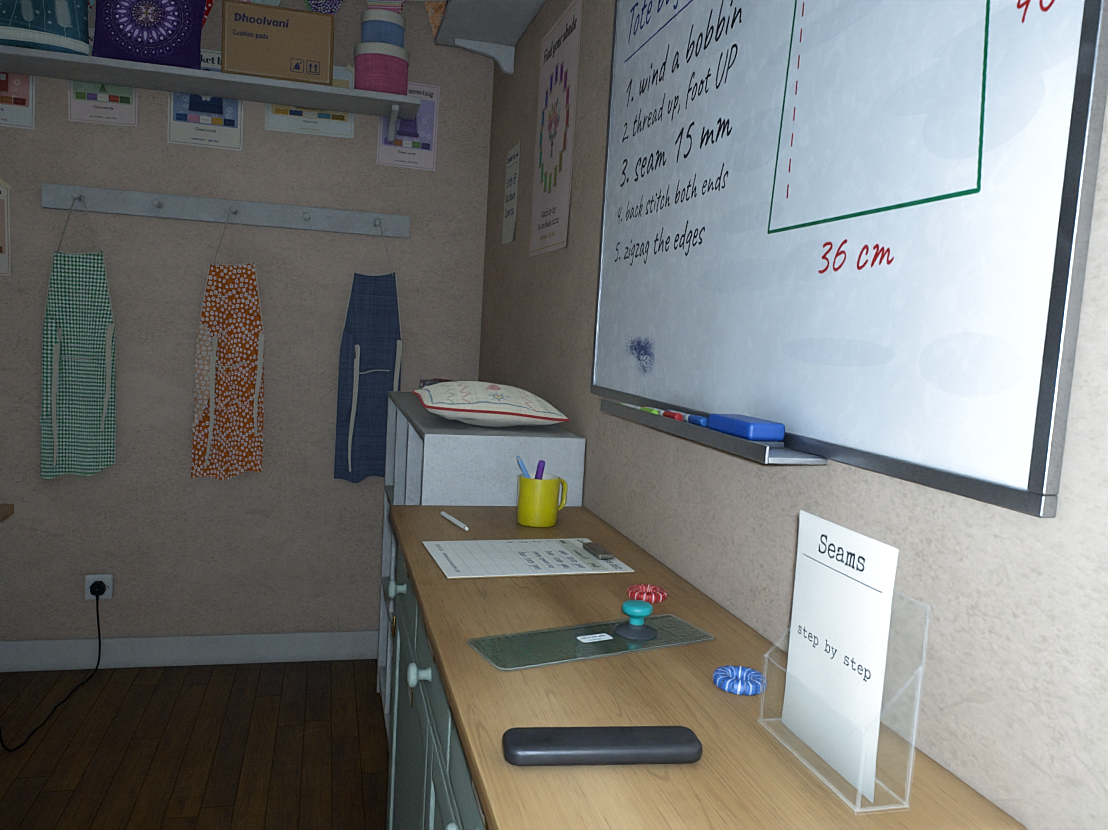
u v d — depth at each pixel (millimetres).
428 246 3186
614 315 1706
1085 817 645
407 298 3189
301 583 3213
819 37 1012
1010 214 719
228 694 2916
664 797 700
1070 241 655
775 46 1112
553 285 2227
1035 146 695
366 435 3160
